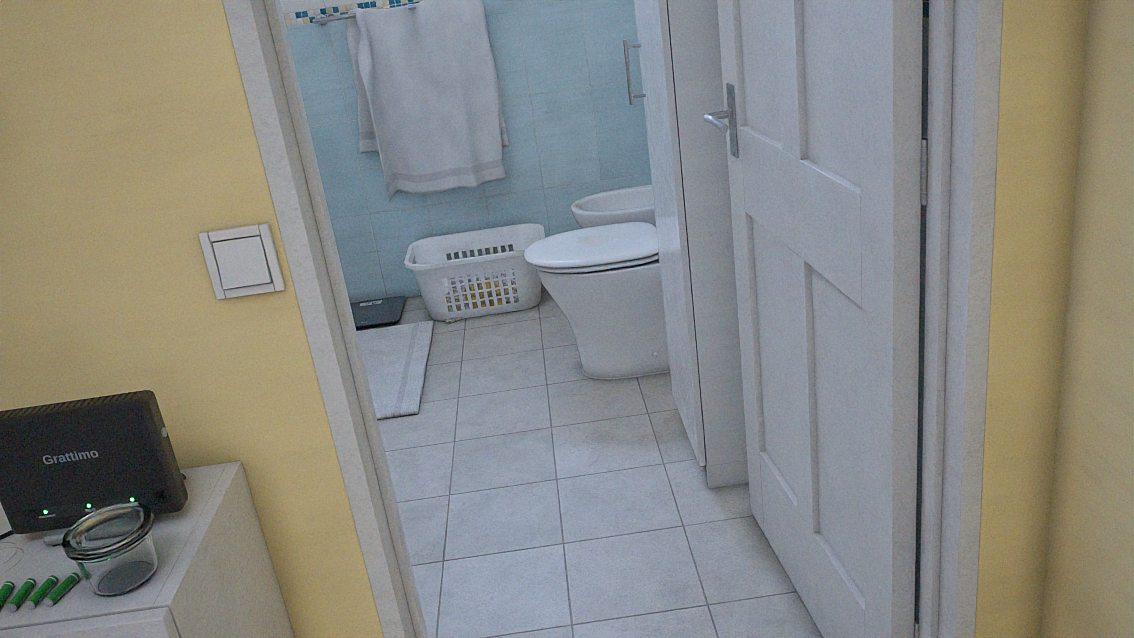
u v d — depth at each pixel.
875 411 1.442
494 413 3.049
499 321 3.785
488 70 3.752
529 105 3.909
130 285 1.100
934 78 1.151
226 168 1.057
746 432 2.265
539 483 2.623
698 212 2.203
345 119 3.884
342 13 3.729
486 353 3.506
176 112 1.030
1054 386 1.228
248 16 0.999
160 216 1.072
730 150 1.970
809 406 1.761
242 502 1.176
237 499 1.160
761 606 2.042
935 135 1.172
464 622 2.121
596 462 2.686
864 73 1.277
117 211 1.067
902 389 1.366
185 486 1.087
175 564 0.996
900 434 1.394
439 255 4.073
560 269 2.965
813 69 1.491
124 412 1.015
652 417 2.888
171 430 1.173
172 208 1.070
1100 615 1.208
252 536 1.193
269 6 1.050
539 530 2.414
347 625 1.300
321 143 3.914
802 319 1.713
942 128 1.150
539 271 3.048
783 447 2.023
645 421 2.870
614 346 3.111
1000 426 1.245
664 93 2.129
